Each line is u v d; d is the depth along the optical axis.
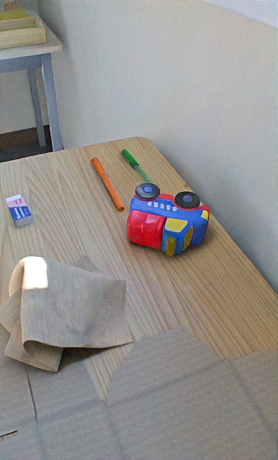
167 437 0.286
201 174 0.549
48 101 1.278
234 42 0.389
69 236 0.466
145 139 0.659
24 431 0.285
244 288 0.412
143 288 0.408
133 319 0.377
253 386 0.321
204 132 0.508
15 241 0.456
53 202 0.517
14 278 0.377
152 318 0.379
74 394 0.312
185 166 0.594
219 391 0.318
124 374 0.328
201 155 0.534
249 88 0.389
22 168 0.580
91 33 0.902
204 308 0.390
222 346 0.356
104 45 0.827
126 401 0.309
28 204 0.512
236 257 0.448
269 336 0.365
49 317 0.322
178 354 0.346
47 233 0.469
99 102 0.995
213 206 0.540
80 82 1.156
